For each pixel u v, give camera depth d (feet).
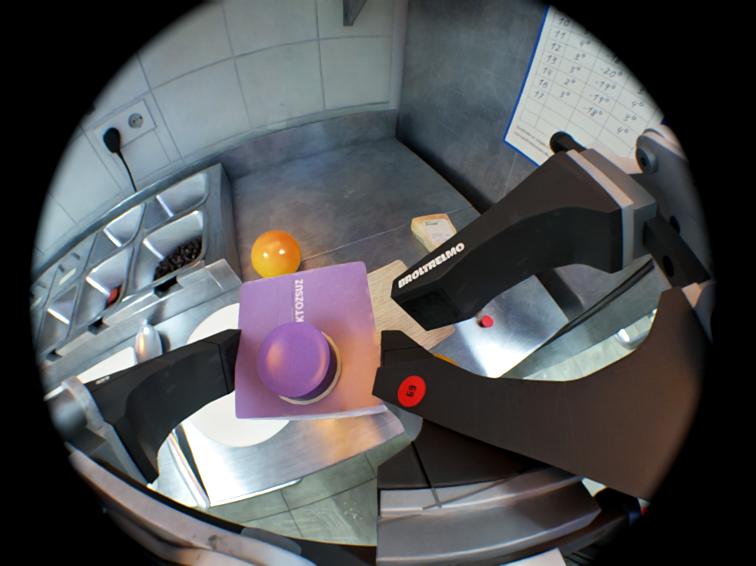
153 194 1.463
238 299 1.225
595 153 0.187
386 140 2.114
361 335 0.357
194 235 1.353
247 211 1.579
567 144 0.251
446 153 1.762
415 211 1.576
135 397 0.177
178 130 1.299
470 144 1.488
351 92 1.722
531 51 0.715
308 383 0.284
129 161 1.216
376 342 0.351
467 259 0.244
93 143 0.896
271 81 1.371
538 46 0.643
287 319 0.372
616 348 4.077
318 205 1.594
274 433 0.856
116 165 1.159
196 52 0.903
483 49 0.937
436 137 1.770
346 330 0.361
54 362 0.768
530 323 1.182
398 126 2.213
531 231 0.219
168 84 0.974
